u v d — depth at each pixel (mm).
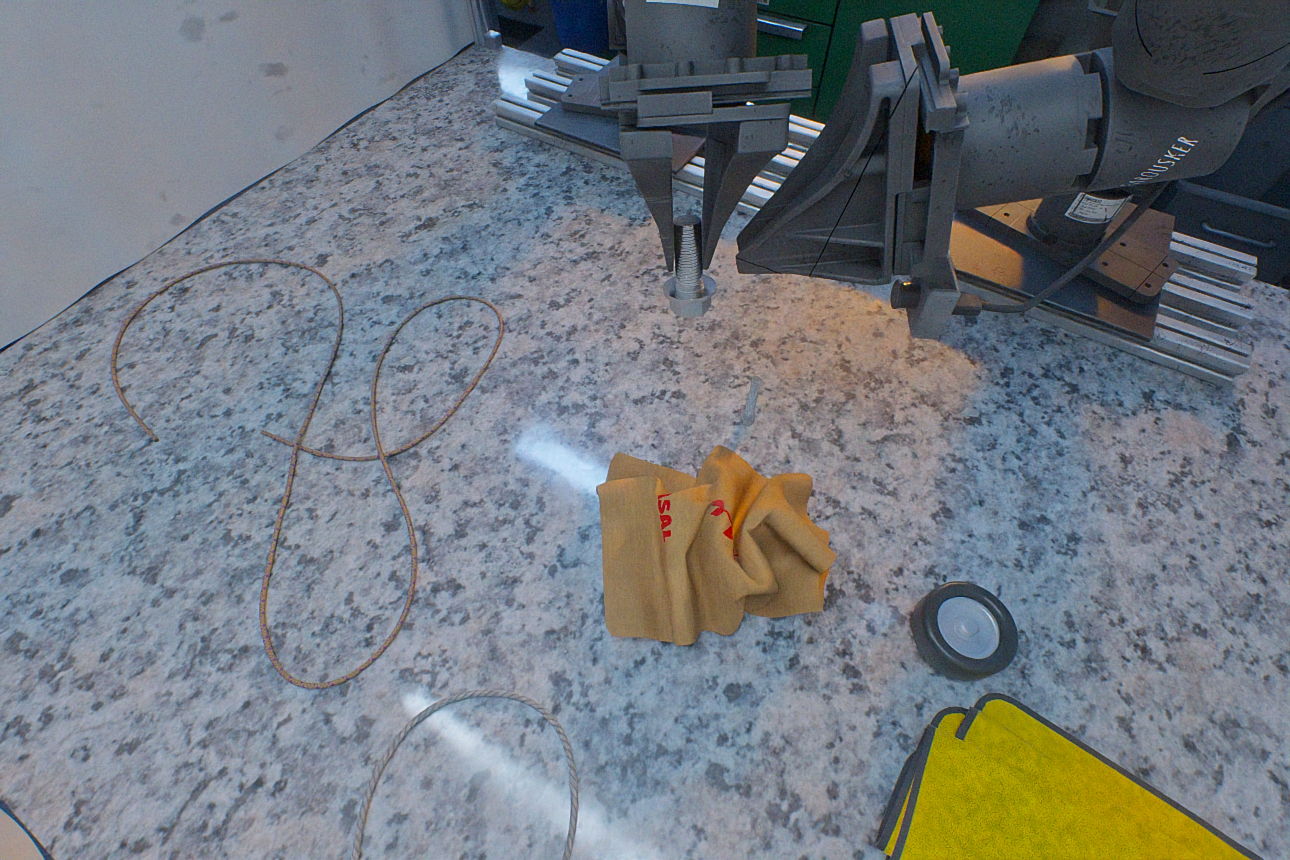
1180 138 240
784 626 436
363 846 365
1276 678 412
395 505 492
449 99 833
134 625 439
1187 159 246
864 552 466
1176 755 387
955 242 607
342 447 523
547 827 370
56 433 533
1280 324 592
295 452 513
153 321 607
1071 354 573
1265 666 417
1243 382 553
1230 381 541
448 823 371
